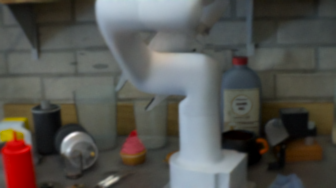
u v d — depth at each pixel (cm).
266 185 105.1
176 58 92.4
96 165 120.3
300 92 136.2
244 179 99.0
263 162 117.8
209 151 93.7
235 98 125.5
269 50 134.7
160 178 111.5
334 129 125.7
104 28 79.4
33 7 139.5
